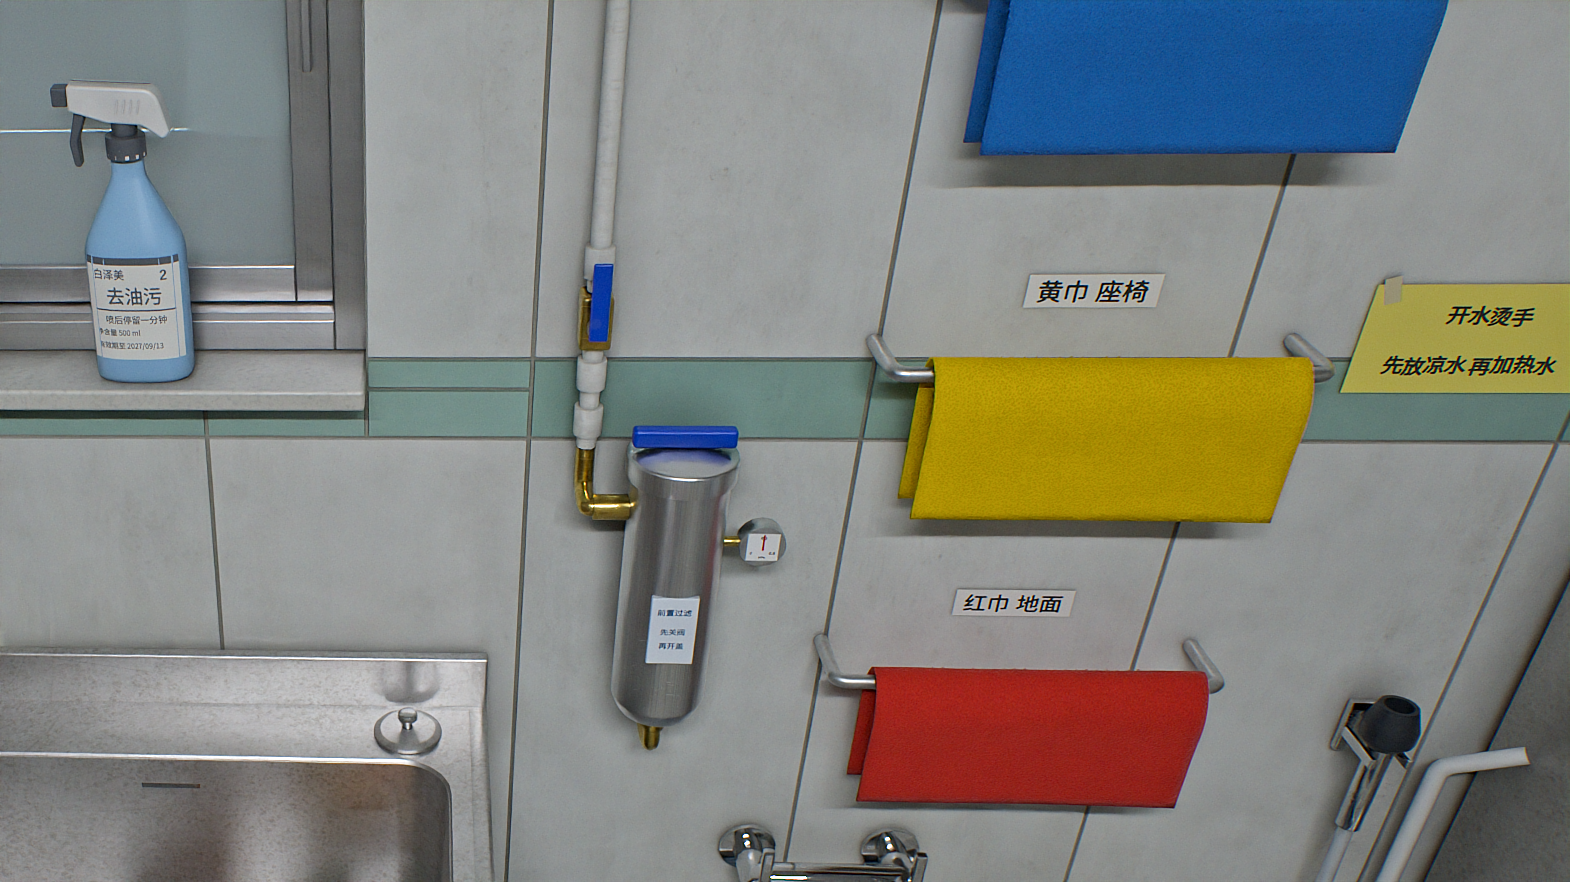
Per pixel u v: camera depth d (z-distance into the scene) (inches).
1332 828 63.57
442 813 59.37
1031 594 58.47
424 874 61.85
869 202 50.99
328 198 55.34
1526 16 46.62
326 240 56.19
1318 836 63.84
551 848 67.03
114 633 62.46
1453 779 61.84
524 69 49.45
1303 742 61.37
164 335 53.95
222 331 56.72
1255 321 52.27
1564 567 56.44
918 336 53.37
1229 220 50.51
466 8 48.57
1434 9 43.14
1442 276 51.02
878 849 65.05
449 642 61.58
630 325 53.87
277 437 57.30
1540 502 55.12
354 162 53.01
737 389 54.89
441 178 51.54
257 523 59.22
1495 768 58.55
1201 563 57.37
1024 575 58.16
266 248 56.84
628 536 54.97
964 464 51.59
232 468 58.01
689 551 53.70
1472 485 54.95
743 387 54.84
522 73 49.53
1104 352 53.22
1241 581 57.66
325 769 60.14
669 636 55.57
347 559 59.82
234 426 57.05
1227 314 52.21
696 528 53.21
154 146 55.08
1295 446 50.43
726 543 55.16
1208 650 59.38
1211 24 43.74
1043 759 58.00
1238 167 49.58
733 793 64.72
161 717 62.46
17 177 56.03
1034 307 52.43
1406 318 51.75
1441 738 60.82
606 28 47.65
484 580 59.91
